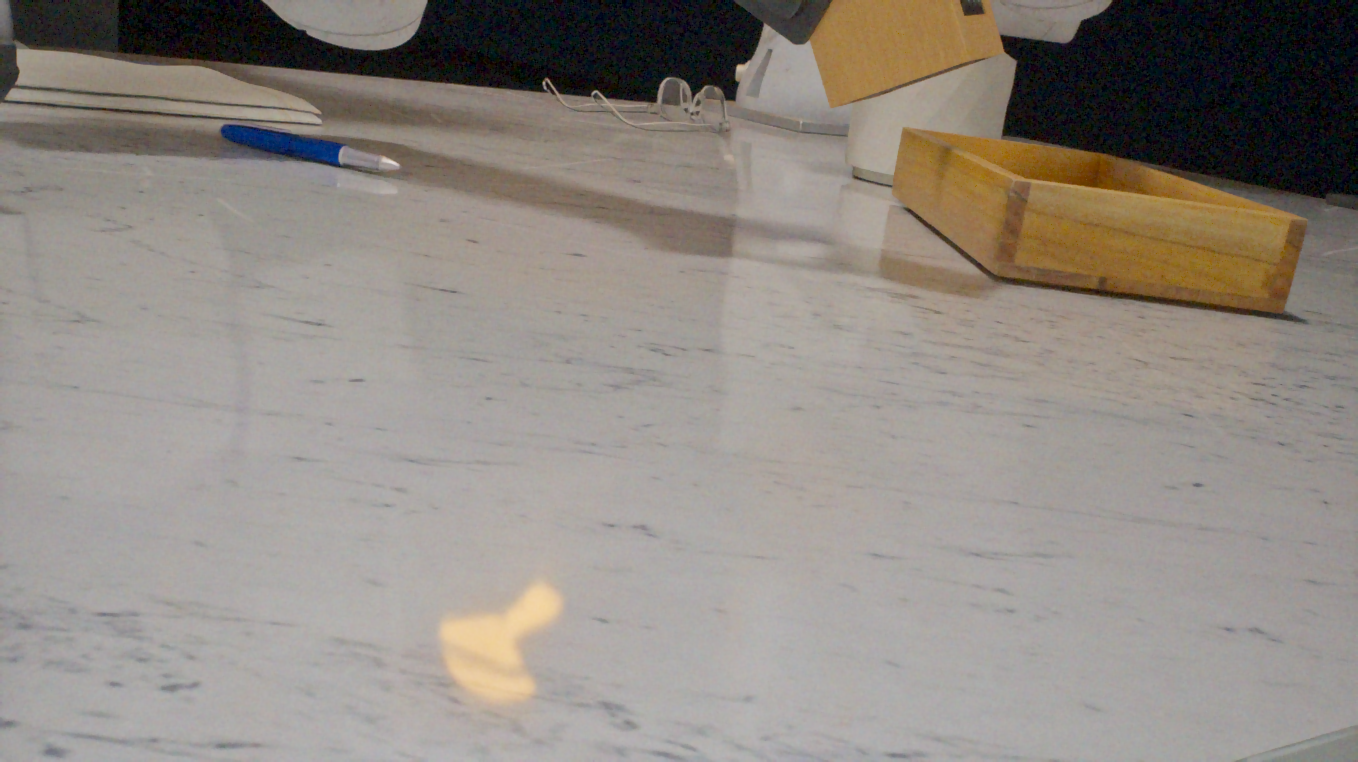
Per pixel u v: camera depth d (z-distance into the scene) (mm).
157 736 193
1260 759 233
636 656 236
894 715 228
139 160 689
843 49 618
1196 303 692
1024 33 1538
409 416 347
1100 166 953
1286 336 639
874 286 621
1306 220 669
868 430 391
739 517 309
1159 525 343
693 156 1080
